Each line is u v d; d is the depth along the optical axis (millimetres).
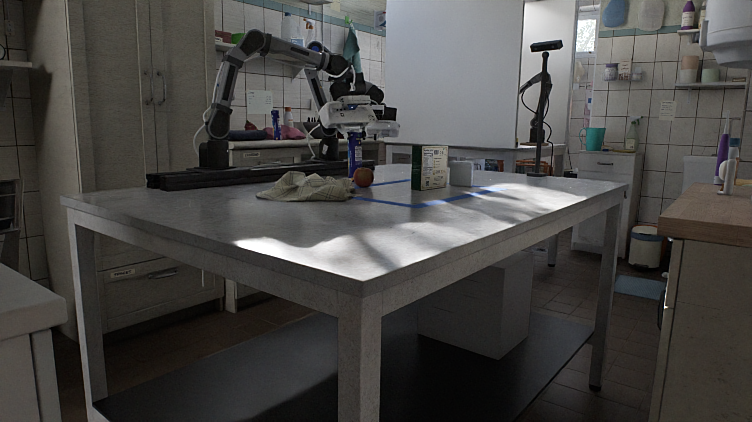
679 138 3691
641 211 3913
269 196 1241
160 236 962
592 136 3772
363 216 1049
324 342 1720
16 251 1635
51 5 1910
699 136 3612
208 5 2299
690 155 3514
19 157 2148
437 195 1368
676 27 3608
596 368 1859
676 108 3677
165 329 2351
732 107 3468
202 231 882
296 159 2754
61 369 1952
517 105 2626
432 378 1491
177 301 2359
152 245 987
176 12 2187
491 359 1617
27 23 2074
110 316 2114
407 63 3005
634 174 3665
